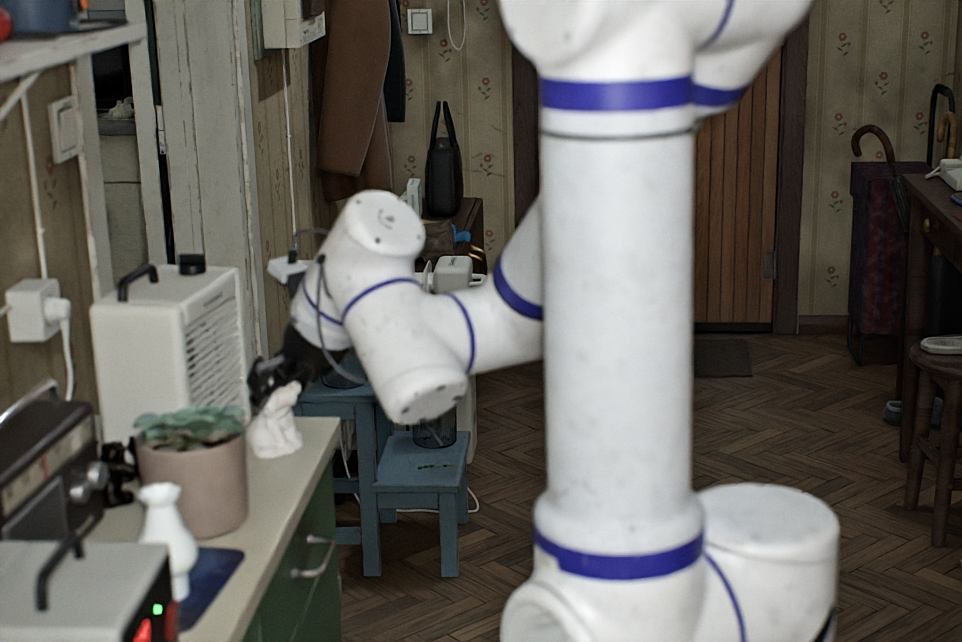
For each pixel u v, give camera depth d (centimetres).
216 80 288.0
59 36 153.8
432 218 437.4
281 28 306.8
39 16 156.5
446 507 320.7
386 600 315.7
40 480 149.8
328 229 386.8
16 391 181.5
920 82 470.4
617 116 114.6
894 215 443.3
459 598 315.8
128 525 165.8
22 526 145.6
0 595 122.6
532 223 151.8
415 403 155.9
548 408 126.8
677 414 123.6
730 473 379.9
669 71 114.8
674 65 115.1
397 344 156.1
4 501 141.8
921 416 345.8
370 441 317.3
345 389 316.4
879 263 448.0
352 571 329.8
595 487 123.9
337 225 161.4
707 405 430.7
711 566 133.7
